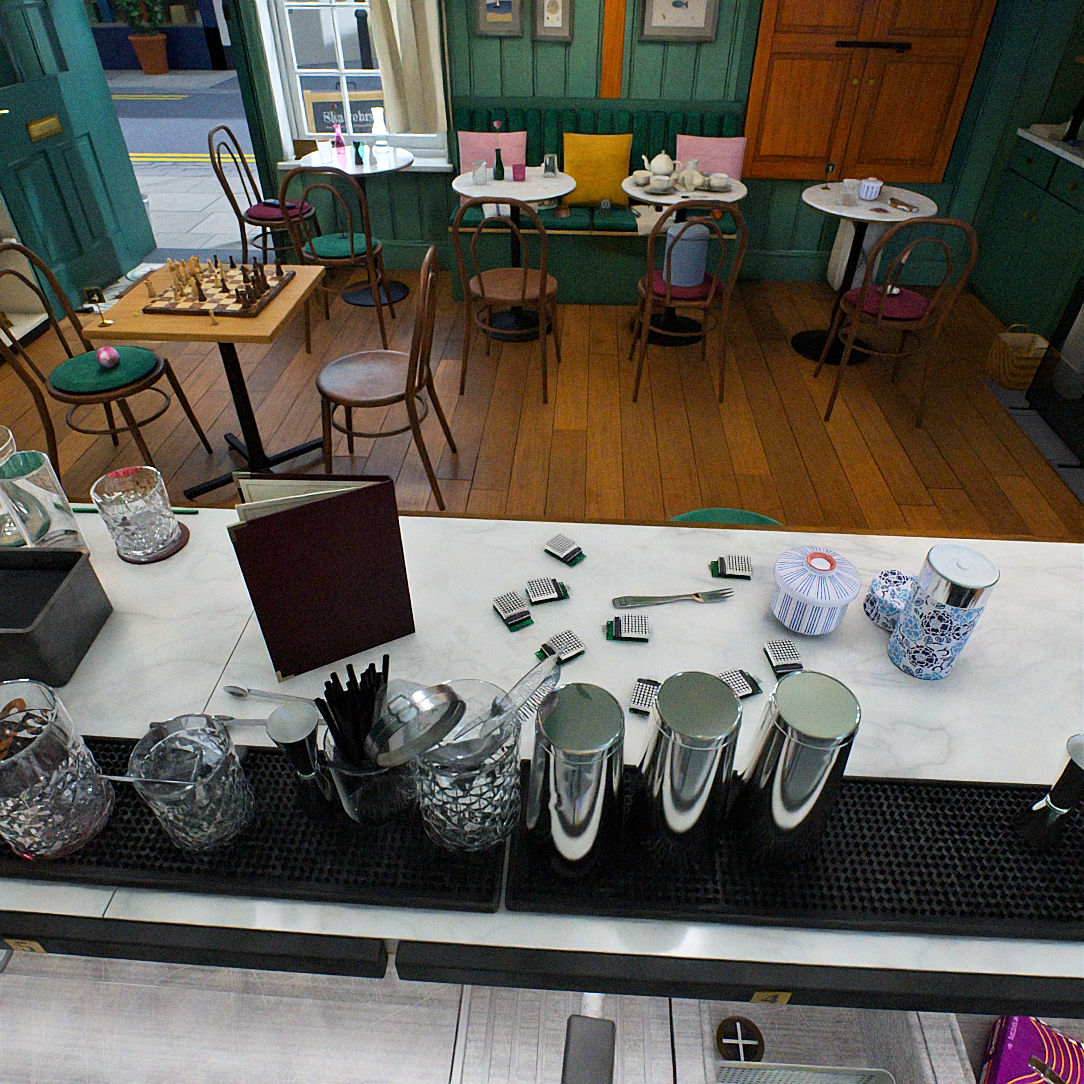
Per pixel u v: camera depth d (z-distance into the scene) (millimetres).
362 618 855
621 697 836
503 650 888
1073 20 3755
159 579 979
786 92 4016
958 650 829
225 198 6010
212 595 957
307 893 652
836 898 660
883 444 3207
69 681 847
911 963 621
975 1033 981
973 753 780
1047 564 1013
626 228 4046
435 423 3316
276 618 795
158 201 5937
